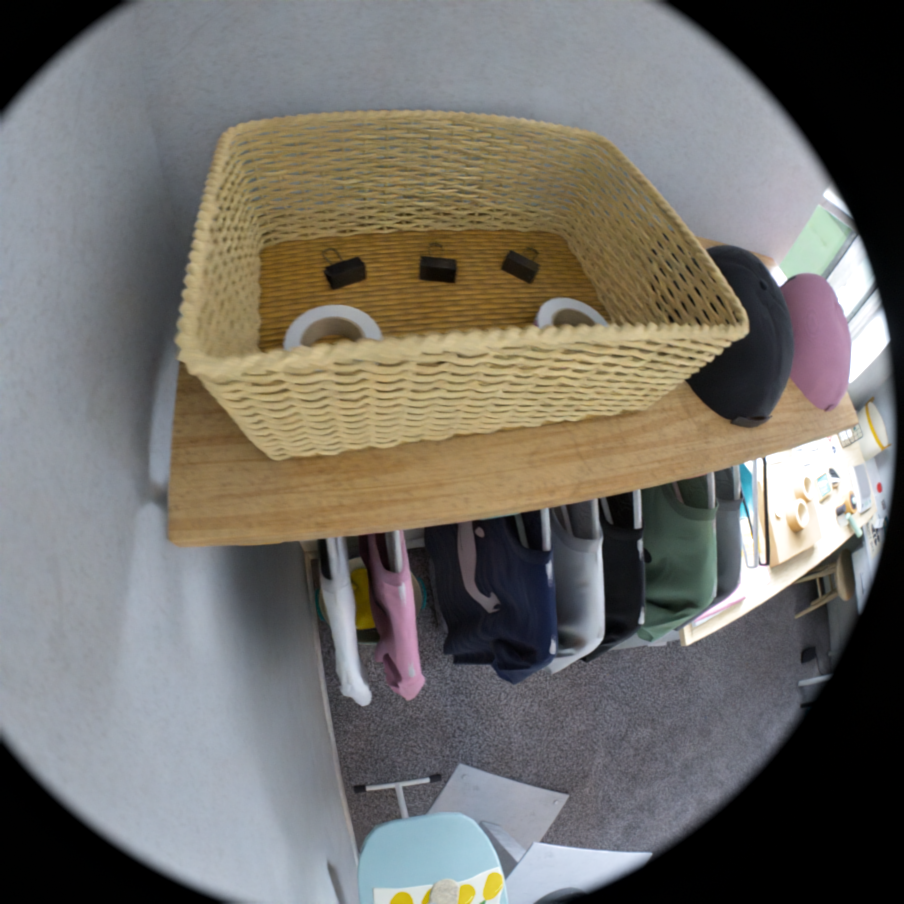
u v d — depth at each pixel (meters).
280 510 0.305
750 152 0.372
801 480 1.058
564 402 0.309
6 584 0.135
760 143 0.353
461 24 0.276
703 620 0.928
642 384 0.302
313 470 0.320
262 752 0.507
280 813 0.479
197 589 0.427
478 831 0.693
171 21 0.220
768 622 1.737
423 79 0.331
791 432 0.375
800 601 1.782
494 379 0.251
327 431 0.279
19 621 0.137
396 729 1.529
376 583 0.596
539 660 0.513
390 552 0.563
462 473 0.327
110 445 0.278
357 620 1.499
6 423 0.155
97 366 0.263
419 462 0.329
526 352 0.230
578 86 0.335
